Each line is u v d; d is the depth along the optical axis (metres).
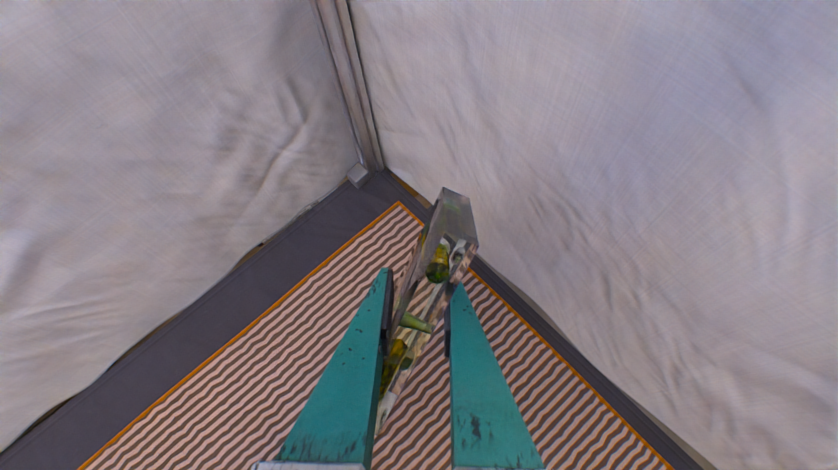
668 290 0.287
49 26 0.257
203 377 0.485
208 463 0.454
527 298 1.401
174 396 0.480
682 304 0.285
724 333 0.273
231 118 0.387
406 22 0.322
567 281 0.399
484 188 0.395
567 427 0.449
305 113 0.438
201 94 0.350
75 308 0.409
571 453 0.440
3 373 0.398
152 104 0.328
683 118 0.202
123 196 0.361
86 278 0.392
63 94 0.286
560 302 0.441
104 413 0.478
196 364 0.492
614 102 0.224
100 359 0.479
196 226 0.445
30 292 0.365
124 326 0.471
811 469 0.312
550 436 0.447
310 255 0.532
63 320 0.409
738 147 0.189
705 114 0.192
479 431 0.143
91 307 0.421
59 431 0.474
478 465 0.135
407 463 0.445
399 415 0.461
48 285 0.372
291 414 0.467
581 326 0.433
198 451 0.459
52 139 0.296
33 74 0.268
